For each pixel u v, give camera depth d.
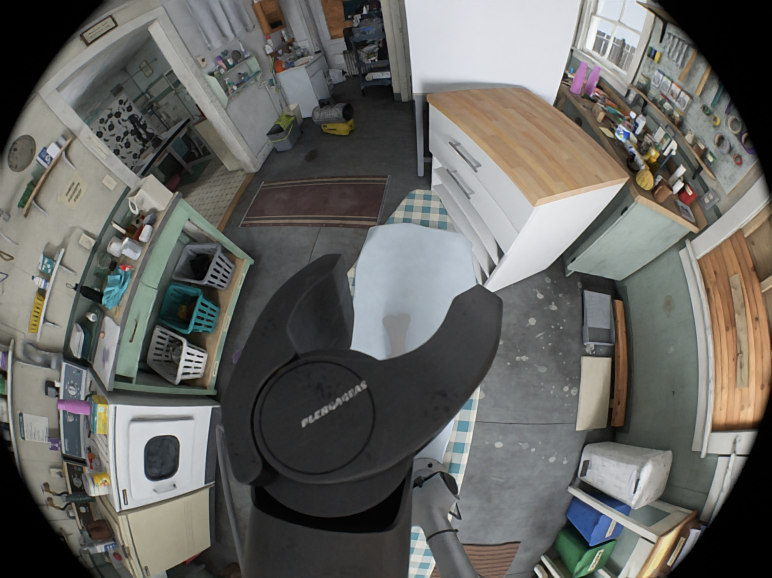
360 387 0.069
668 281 0.696
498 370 1.235
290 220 1.860
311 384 0.070
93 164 0.580
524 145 0.632
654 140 0.506
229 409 0.062
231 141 1.803
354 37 1.761
